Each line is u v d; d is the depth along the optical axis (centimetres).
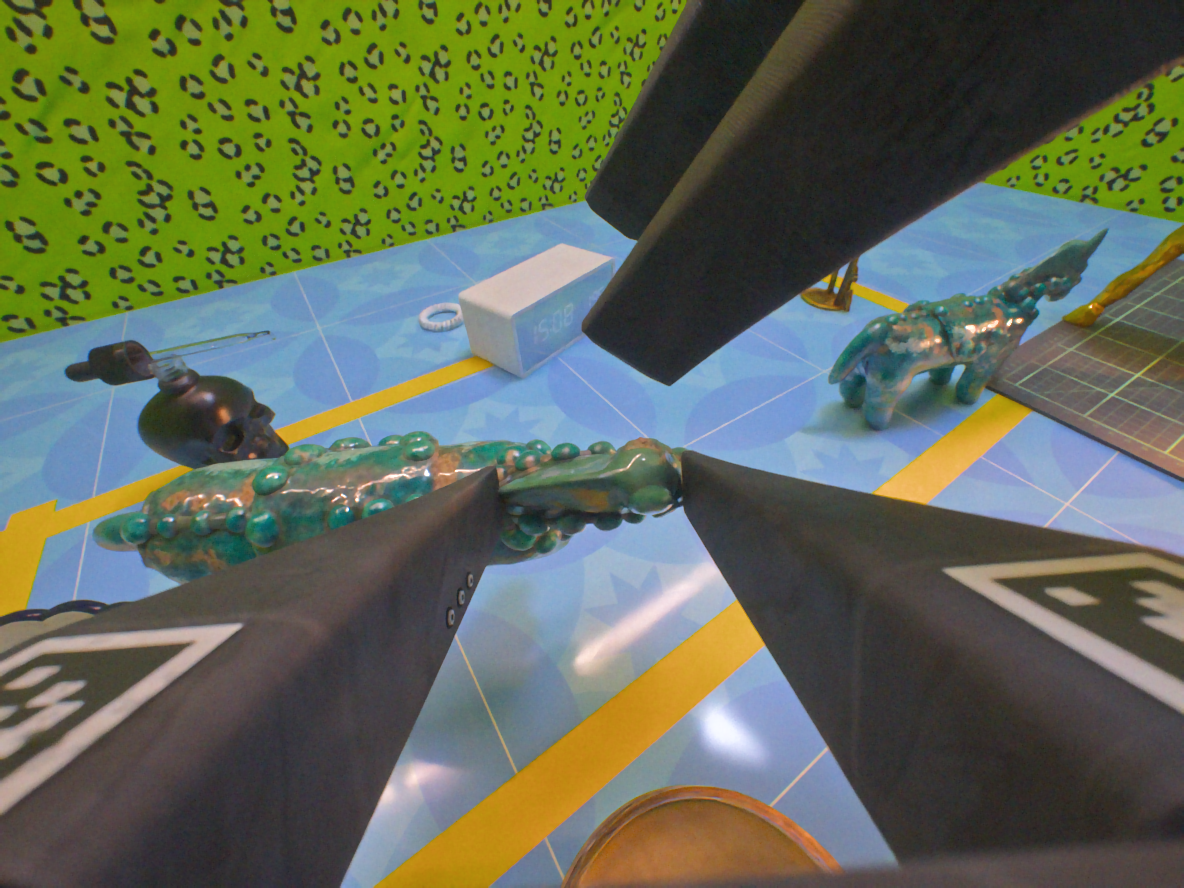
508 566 29.0
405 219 67.5
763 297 6.1
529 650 25.2
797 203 5.1
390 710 5.4
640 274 6.1
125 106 47.2
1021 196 75.3
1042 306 49.8
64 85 44.4
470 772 21.3
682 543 29.8
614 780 20.9
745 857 12.8
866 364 33.1
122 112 47.3
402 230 68.1
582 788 20.7
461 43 59.3
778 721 22.3
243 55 49.6
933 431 36.4
